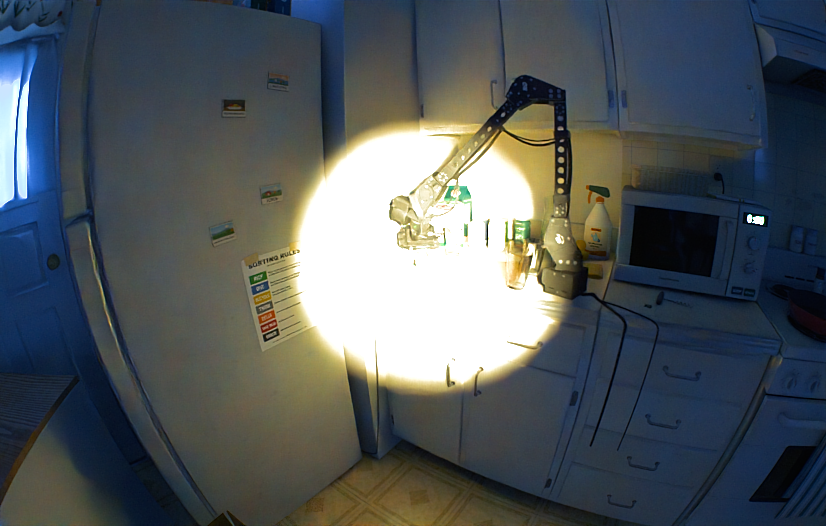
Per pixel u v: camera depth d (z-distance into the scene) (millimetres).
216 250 753
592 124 902
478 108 1102
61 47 612
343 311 1199
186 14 543
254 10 689
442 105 1181
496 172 1456
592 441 770
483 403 1027
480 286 928
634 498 744
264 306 888
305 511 1035
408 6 1111
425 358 1132
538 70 941
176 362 675
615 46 780
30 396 427
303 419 1039
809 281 633
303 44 846
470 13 1009
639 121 801
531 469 968
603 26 779
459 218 1323
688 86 674
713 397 586
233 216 781
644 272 824
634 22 707
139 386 594
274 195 871
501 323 923
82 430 537
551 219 807
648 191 796
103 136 470
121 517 527
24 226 656
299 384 1017
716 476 555
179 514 869
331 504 1084
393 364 1241
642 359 694
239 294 821
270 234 882
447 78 1139
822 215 594
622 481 766
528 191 1389
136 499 657
